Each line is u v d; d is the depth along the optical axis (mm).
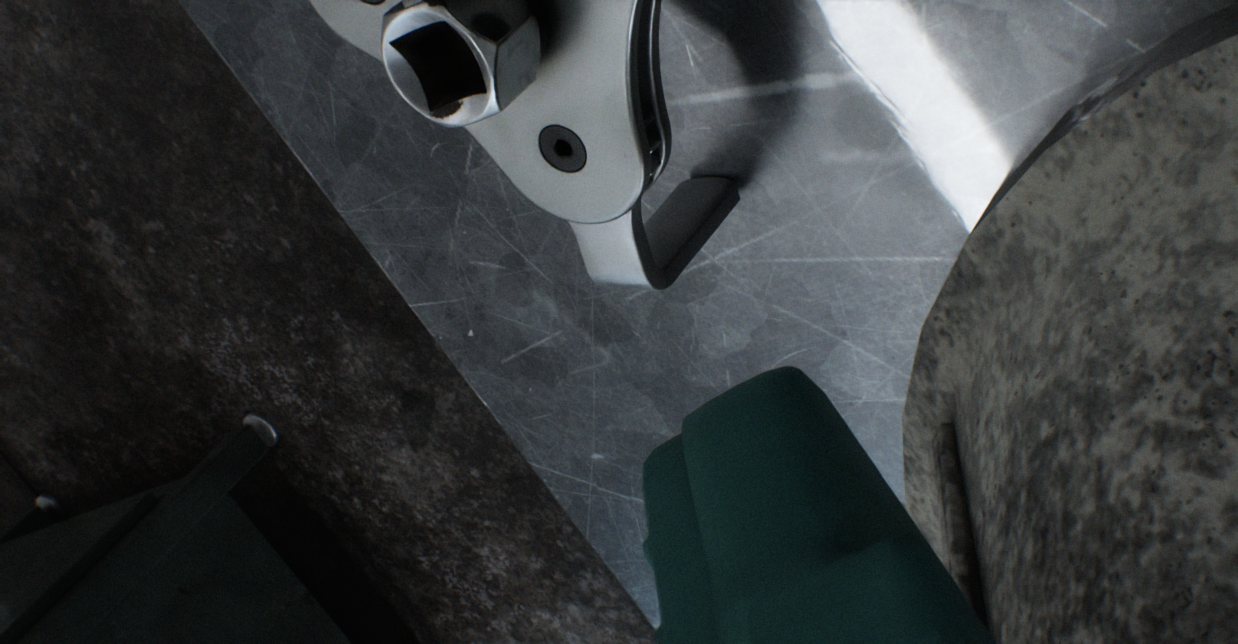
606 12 263
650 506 95
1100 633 229
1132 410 240
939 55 288
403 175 368
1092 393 249
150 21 1701
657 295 353
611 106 273
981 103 289
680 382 364
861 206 314
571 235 354
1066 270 267
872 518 93
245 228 1822
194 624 1885
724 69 311
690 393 365
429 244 377
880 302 325
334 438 1970
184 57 1708
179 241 1892
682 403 368
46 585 1836
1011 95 285
